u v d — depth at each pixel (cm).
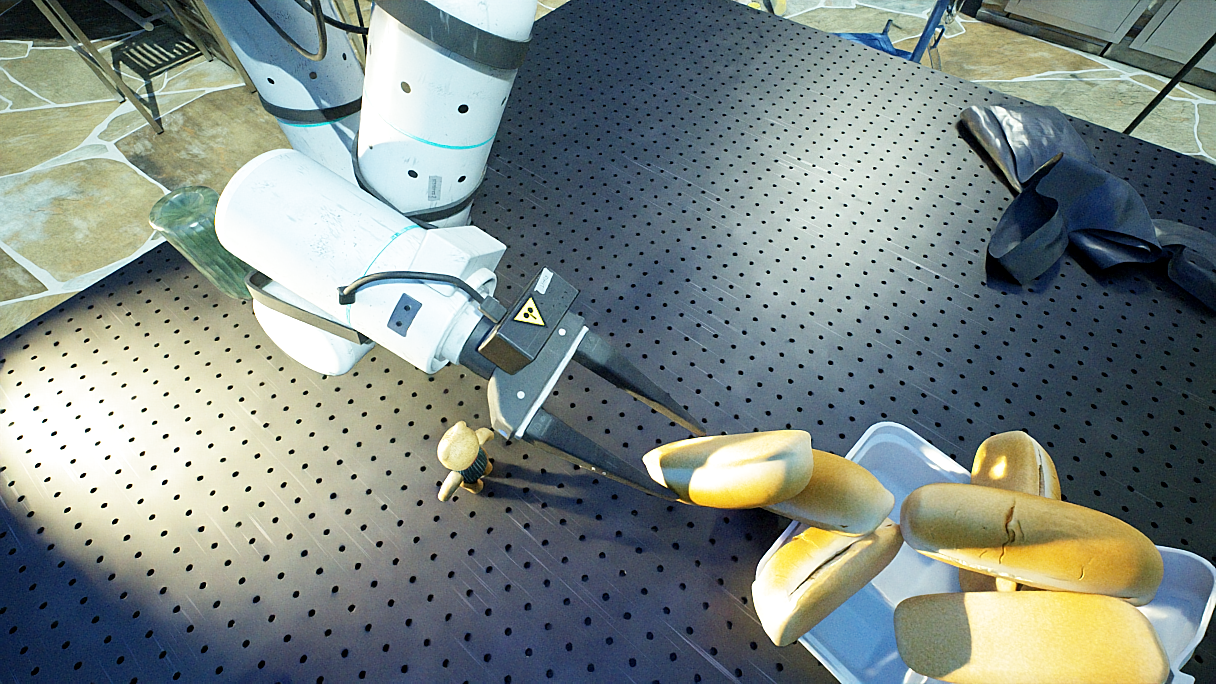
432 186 42.6
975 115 80.6
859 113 85.7
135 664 45.1
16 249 192.4
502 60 35.0
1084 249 67.3
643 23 102.3
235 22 54.3
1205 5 217.4
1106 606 33.2
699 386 58.9
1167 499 51.3
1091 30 245.8
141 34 275.4
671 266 68.5
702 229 72.0
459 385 59.4
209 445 56.0
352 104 65.2
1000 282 66.3
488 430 50.9
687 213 73.8
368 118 39.6
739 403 57.6
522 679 44.1
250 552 49.9
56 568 49.4
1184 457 53.6
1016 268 65.2
